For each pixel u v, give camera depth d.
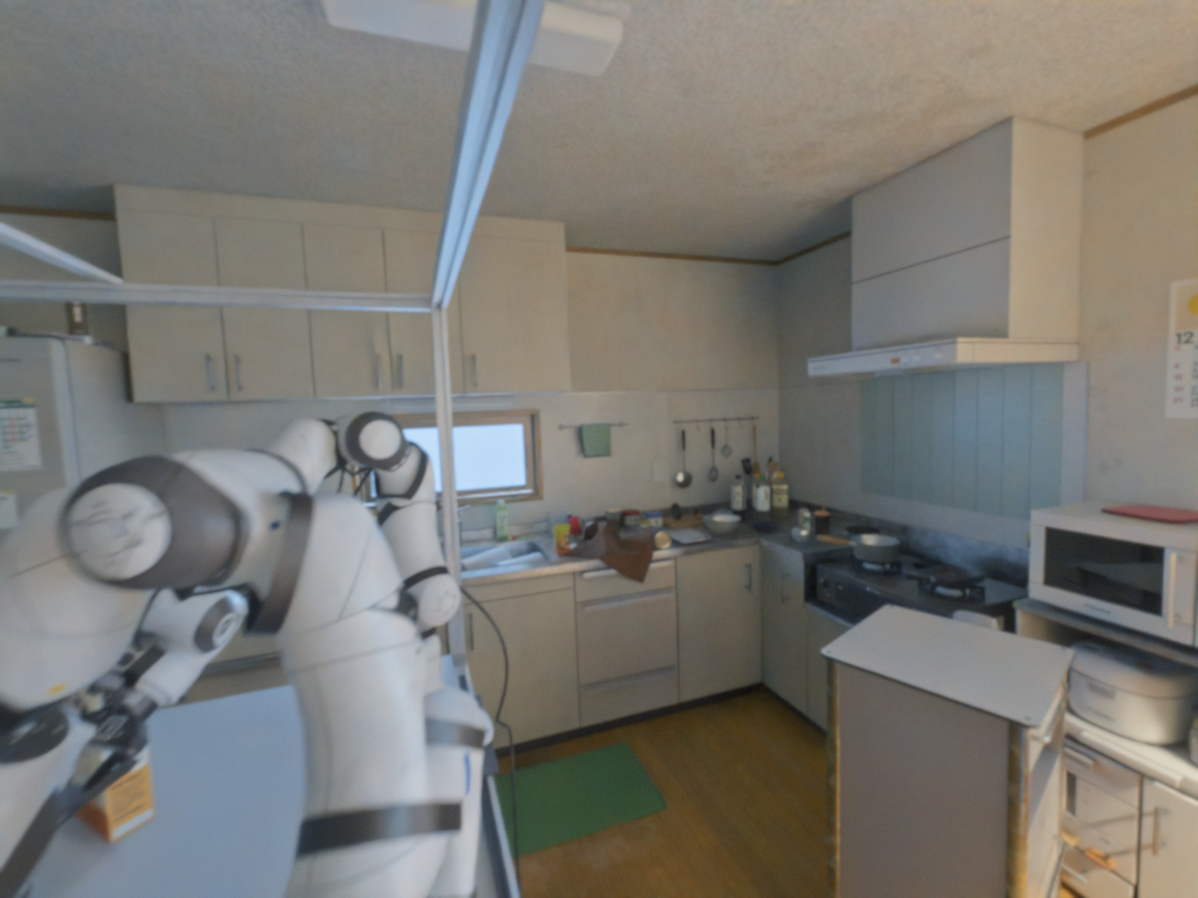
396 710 0.445
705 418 3.163
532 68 1.342
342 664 0.432
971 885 1.115
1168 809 1.337
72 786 0.649
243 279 2.024
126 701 0.788
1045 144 1.708
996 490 2.108
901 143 1.811
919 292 1.986
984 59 1.373
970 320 1.813
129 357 2.012
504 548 2.454
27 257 2.083
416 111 1.514
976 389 2.159
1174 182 1.579
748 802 1.973
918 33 1.265
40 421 1.587
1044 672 1.190
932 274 1.933
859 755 1.278
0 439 1.558
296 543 0.427
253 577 0.435
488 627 2.160
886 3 1.165
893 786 1.222
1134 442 1.702
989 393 2.112
